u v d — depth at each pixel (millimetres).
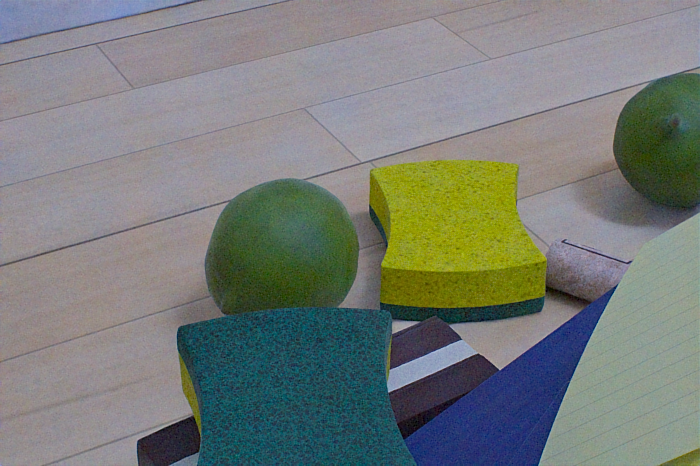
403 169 598
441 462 402
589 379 384
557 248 554
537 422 410
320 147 672
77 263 588
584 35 781
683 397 333
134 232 608
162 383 517
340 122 694
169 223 614
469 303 540
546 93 719
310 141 678
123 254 593
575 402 378
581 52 761
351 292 566
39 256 593
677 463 315
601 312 450
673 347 360
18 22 778
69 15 792
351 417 380
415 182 588
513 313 547
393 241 549
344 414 381
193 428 417
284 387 390
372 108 707
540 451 381
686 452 313
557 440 367
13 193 639
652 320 386
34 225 614
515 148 669
